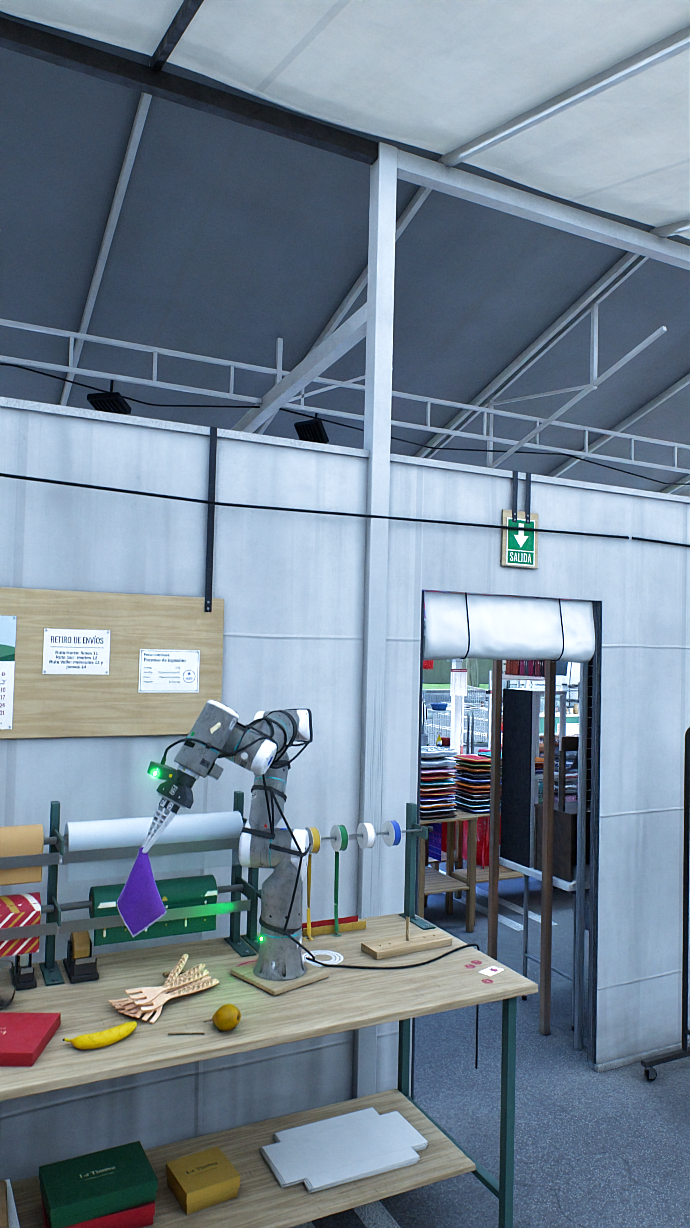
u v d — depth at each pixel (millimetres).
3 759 2654
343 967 2597
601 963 3743
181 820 2624
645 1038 3851
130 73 2861
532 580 3617
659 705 3938
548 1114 3356
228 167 3390
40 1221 2318
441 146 3372
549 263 4142
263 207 3605
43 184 3375
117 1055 2006
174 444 2927
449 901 5877
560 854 4101
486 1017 4235
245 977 2465
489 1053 3855
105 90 3020
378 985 2464
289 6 2473
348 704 3207
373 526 3228
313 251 3899
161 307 4155
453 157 3363
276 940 2460
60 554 2746
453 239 3921
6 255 3715
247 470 3045
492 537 3523
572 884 4025
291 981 2437
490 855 4486
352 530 3232
